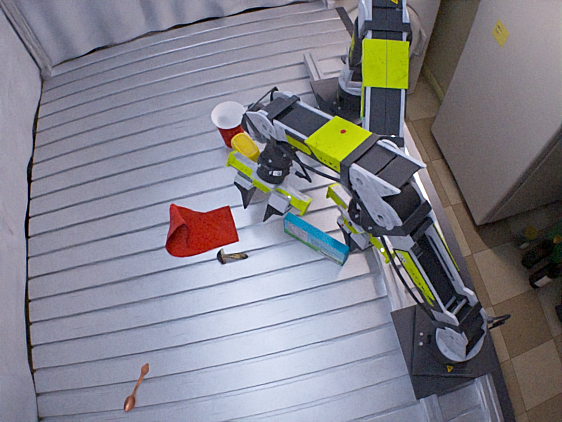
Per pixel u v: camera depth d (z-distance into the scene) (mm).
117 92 1133
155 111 1093
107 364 812
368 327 827
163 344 829
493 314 1607
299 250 904
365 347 810
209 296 869
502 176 1441
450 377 739
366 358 812
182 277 889
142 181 995
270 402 773
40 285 891
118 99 1116
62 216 966
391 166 528
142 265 904
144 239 930
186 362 812
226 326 841
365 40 582
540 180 1423
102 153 1039
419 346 755
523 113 1211
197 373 813
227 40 1192
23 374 769
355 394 773
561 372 1469
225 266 896
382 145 554
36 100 1129
